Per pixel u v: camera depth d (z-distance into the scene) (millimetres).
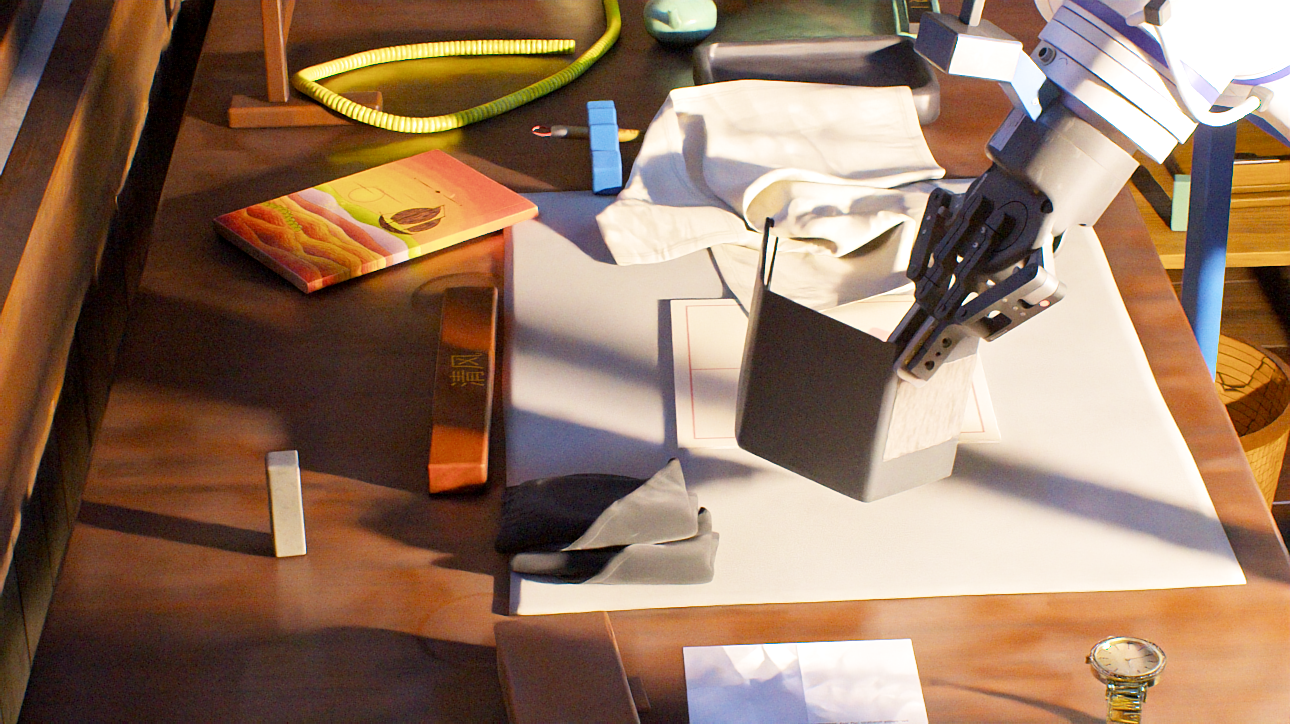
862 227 1980
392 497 1718
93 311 1984
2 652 1638
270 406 1820
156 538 1680
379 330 1911
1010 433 1771
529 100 2246
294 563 1653
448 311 1886
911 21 2332
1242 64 1559
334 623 1597
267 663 1562
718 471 1735
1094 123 1544
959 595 1613
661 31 2331
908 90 2183
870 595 1610
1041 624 1586
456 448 1725
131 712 1522
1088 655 1459
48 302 1693
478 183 2087
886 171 2115
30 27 1933
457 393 1786
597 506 1667
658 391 1825
